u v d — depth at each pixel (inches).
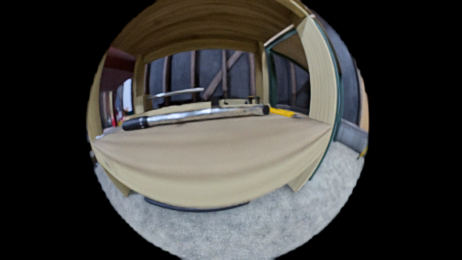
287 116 7.24
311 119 5.98
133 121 3.74
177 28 6.12
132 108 28.34
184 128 4.58
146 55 9.09
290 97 48.30
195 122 5.82
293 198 6.33
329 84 3.17
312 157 3.43
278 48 14.87
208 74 37.42
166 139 3.12
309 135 2.85
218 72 38.11
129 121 3.59
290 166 2.58
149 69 27.33
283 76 45.13
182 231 2.61
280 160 2.13
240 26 8.27
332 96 3.20
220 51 34.30
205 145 2.81
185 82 36.22
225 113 5.98
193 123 5.57
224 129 4.31
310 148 2.77
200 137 3.43
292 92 42.56
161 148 2.39
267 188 2.73
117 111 21.32
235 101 13.95
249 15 4.93
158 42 7.46
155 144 2.59
